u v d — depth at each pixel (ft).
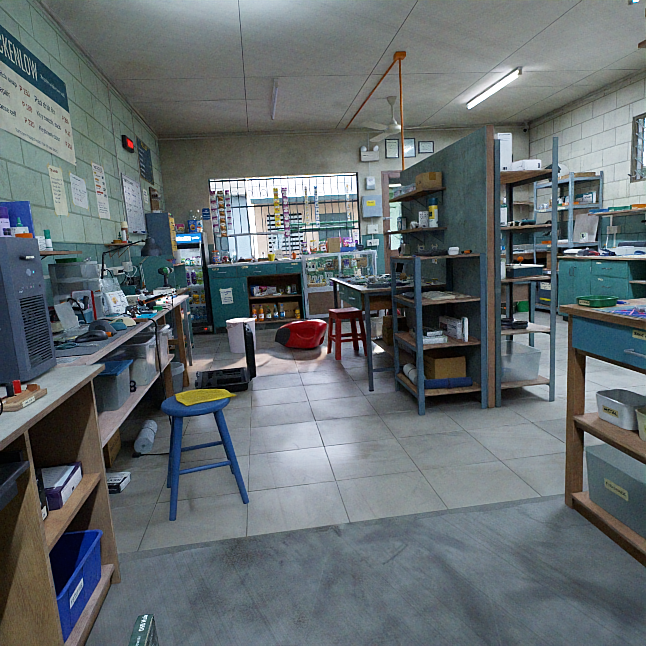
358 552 5.619
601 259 17.176
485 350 9.837
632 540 5.161
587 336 5.546
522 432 8.714
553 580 4.968
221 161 22.075
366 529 6.060
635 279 15.593
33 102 9.169
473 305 10.295
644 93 16.753
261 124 20.912
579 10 11.970
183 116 18.955
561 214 21.710
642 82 16.789
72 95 11.330
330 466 7.857
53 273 8.390
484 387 9.958
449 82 16.871
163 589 5.204
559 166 20.383
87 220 11.639
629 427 5.439
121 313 9.595
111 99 14.621
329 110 19.422
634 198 17.572
